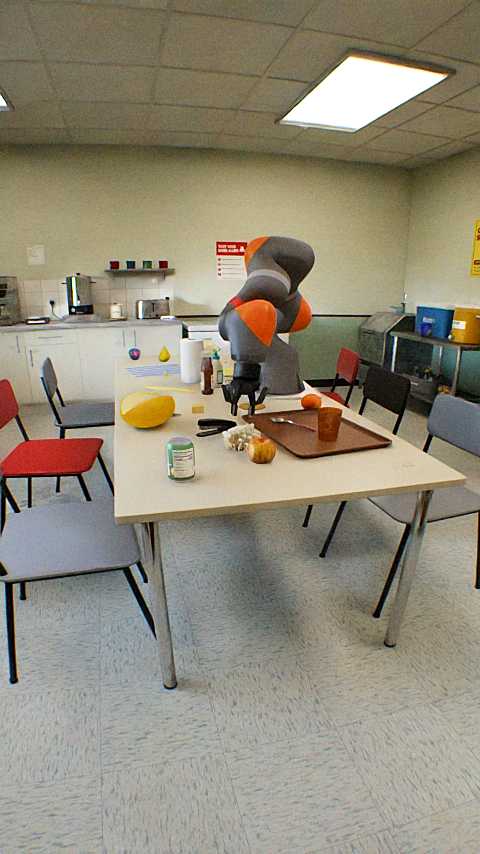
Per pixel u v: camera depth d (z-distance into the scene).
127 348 3.962
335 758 1.063
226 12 1.750
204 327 4.041
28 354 3.770
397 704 1.225
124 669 1.354
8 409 2.005
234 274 4.466
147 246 4.182
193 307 4.518
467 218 3.839
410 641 1.477
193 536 2.148
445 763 1.032
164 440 1.423
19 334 3.687
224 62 2.244
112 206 3.962
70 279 3.803
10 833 0.847
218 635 1.518
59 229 3.930
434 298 4.484
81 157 3.725
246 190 4.181
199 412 1.710
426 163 4.205
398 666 1.369
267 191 4.229
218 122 3.239
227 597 1.719
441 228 4.202
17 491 2.562
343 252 4.649
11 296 3.879
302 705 1.232
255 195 4.219
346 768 1.034
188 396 1.958
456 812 0.906
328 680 1.323
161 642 1.199
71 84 2.457
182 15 1.762
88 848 0.831
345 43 2.004
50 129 3.243
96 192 3.878
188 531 2.191
